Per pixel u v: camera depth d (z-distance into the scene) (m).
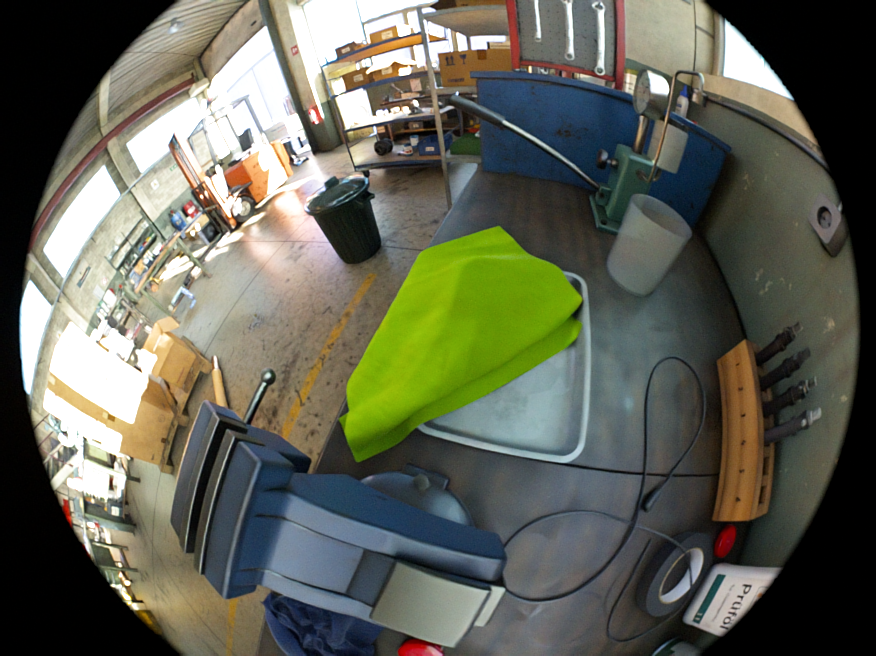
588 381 0.225
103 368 0.484
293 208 2.729
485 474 0.218
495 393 0.263
